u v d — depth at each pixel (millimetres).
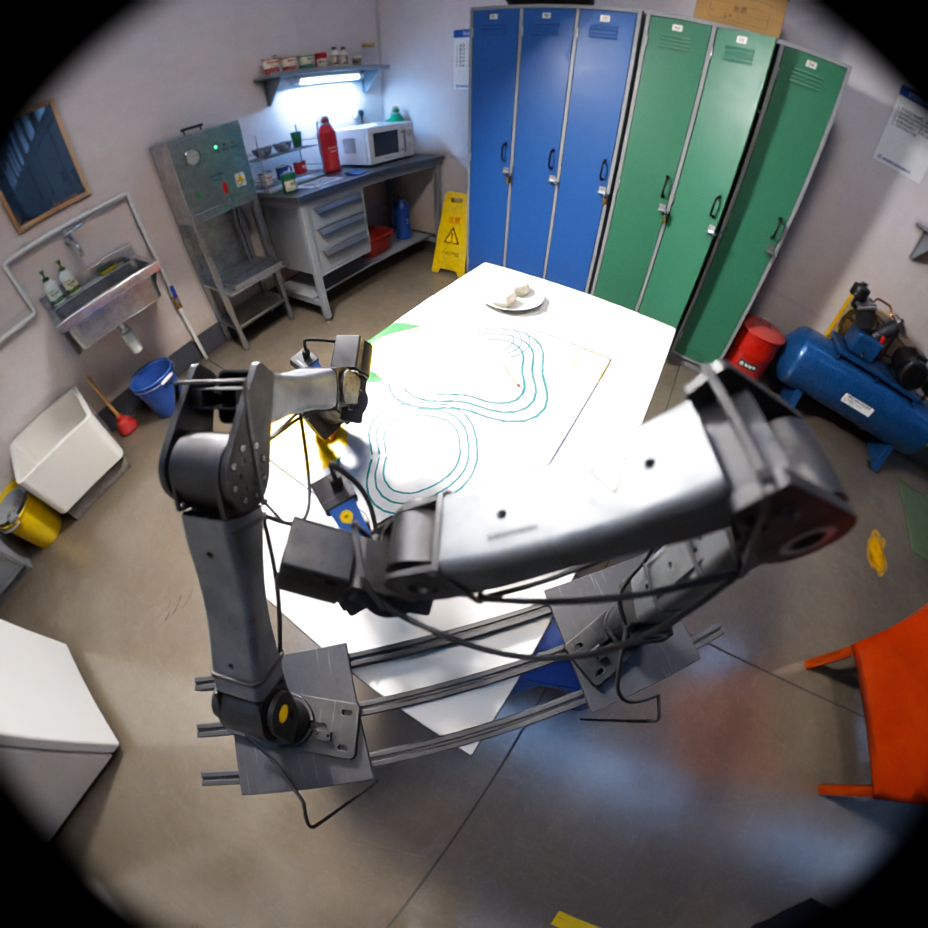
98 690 908
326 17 1374
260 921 559
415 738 979
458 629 500
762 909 546
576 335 968
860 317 1348
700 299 1762
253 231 1968
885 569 1267
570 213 1826
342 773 368
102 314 1166
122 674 967
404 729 994
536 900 671
